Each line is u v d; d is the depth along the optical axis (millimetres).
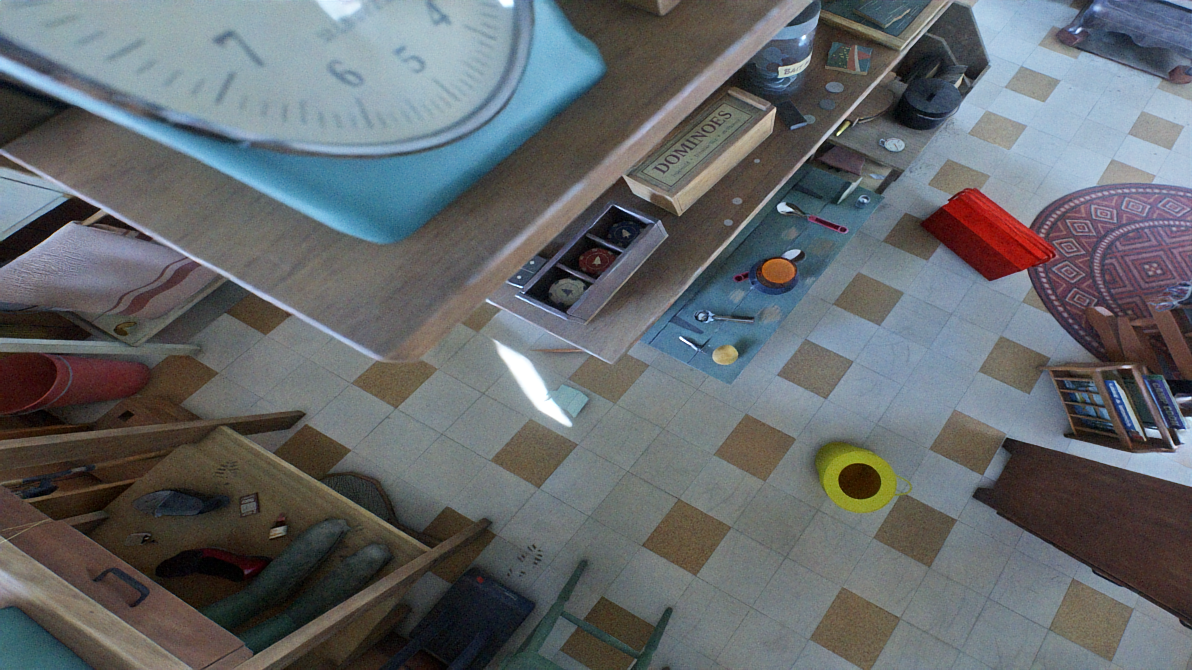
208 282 1379
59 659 625
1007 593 1396
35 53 76
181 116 94
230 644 741
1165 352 1673
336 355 1574
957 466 1517
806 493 1474
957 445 1540
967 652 1341
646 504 1447
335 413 1510
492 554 1386
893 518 1457
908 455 1524
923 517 1461
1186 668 1345
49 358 1384
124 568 776
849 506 1230
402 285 156
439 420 1513
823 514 1454
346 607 901
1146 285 1764
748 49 210
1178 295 1329
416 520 1411
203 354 1561
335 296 154
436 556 1155
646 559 1395
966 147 1965
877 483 1345
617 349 424
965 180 1907
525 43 146
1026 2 2282
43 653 622
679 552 1404
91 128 173
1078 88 2100
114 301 1218
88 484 1309
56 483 1266
